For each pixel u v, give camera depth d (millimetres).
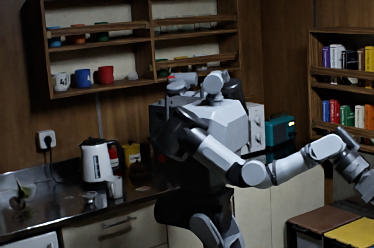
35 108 2846
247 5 3539
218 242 2064
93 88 2828
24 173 2847
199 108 1954
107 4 2973
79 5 2880
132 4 3037
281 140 3357
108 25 2802
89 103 3022
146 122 3254
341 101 3078
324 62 3051
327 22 3183
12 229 2298
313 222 3102
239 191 3005
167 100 1937
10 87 2749
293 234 3237
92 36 2955
